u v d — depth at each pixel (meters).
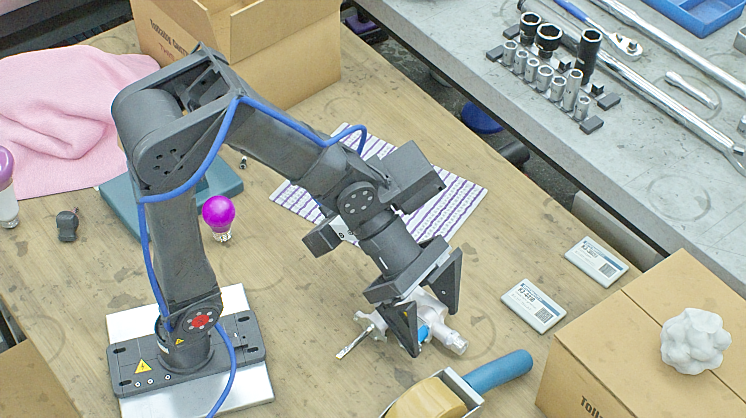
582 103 1.330
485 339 1.237
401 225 1.154
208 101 0.942
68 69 1.494
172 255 1.017
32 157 1.421
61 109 1.413
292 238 1.341
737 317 1.079
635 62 1.445
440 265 1.161
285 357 1.214
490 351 1.225
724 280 1.204
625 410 1.011
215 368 1.178
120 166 1.402
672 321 1.008
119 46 1.604
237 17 1.288
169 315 1.073
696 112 1.375
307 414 1.162
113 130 1.451
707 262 1.214
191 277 1.054
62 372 1.195
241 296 1.261
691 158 1.315
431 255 1.163
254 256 1.319
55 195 1.386
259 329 1.217
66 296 1.270
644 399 1.009
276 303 1.268
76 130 1.408
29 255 1.314
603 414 1.051
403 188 1.119
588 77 1.389
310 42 1.453
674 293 1.100
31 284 1.282
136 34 1.625
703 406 1.005
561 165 1.363
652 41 1.478
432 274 1.152
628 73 1.391
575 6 1.513
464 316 1.259
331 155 1.028
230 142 0.936
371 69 1.576
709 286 1.107
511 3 1.534
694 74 1.429
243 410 1.164
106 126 1.446
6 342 2.076
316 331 1.240
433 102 1.527
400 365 1.209
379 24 1.626
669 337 1.009
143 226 0.951
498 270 1.310
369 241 1.145
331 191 1.061
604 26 1.500
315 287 1.286
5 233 1.338
